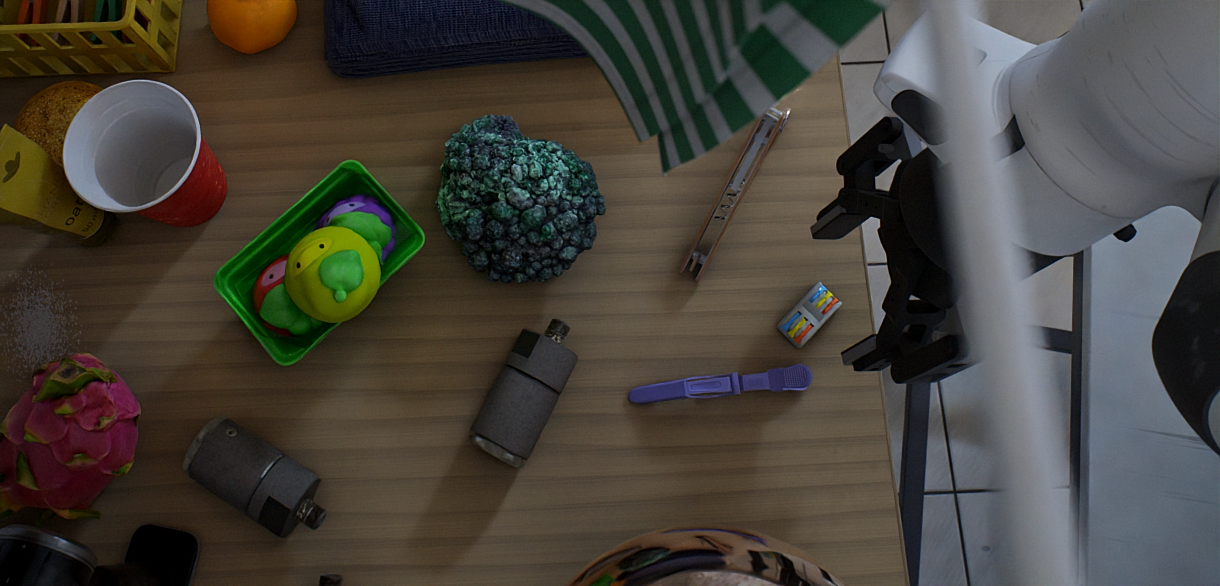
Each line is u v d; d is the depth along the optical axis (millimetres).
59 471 655
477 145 743
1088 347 904
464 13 772
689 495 709
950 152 64
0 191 661
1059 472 57
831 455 716
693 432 722
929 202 583
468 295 757
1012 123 520
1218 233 459
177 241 774
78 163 693
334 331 750
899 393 1587
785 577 560
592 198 732
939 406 1579
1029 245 545
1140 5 467
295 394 736
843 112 796
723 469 714
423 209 778
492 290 757
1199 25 443
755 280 756
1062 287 1634
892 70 550
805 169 782
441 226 774
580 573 590
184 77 817
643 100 307
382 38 770
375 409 732
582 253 765
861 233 765
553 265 726
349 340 748
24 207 680
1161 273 923
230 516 711
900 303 630
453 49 775
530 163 731
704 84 238
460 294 757
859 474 711
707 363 737
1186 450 874
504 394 698
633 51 297
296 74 816
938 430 1568
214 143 799
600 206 734
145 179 773
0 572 528
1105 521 857
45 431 649
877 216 654
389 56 776
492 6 772
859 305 748
